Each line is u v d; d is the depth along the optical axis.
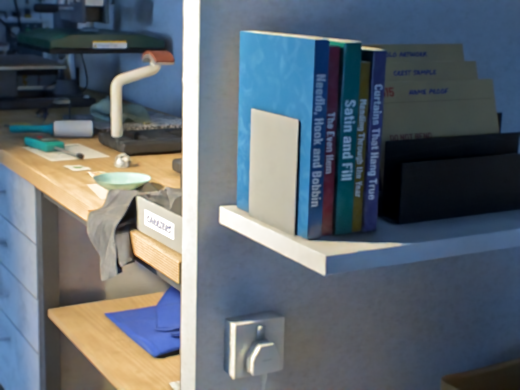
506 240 1.231
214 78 1.289
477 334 1.654
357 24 1.391
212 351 1.378
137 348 1.959
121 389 1.780
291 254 1.154
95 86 3.659
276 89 1.182
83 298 2.283
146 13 3.147
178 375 1.828
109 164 2.135
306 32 1.349
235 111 1.316
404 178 1.230
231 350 1.366
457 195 1.283
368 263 1.121
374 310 1.522
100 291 2.302
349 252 1.103
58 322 2.118
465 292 1.618
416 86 1.323
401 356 1.572
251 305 1.397
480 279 1.630
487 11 1.514
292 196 1.162
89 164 2.128
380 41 1.419
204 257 1.339
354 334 1.511
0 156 2.297
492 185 1.313
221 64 1.290
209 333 1.369
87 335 2.025
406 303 1.554
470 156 1.335
